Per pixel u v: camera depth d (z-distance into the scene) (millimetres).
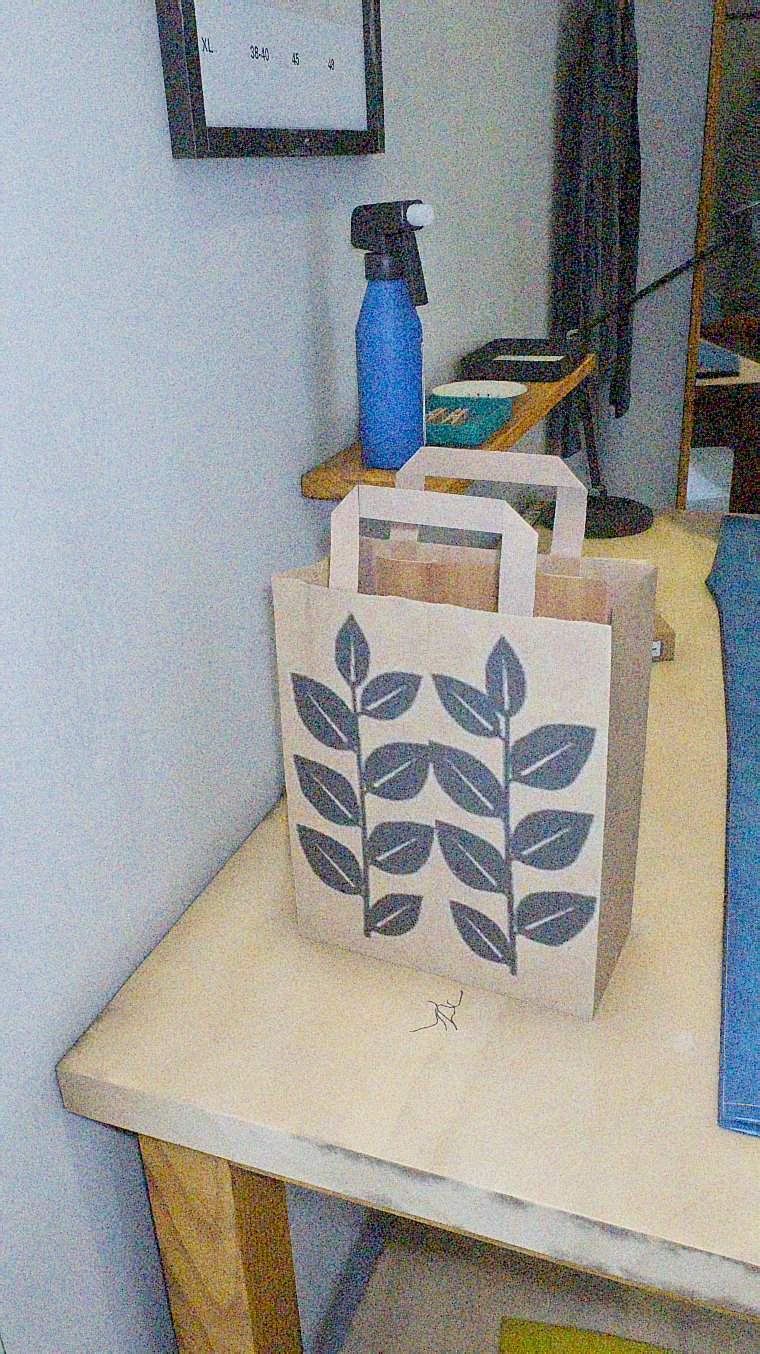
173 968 770
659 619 1216
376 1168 620
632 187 2007
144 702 746
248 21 756
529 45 1466
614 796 669
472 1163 610
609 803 652
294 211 873
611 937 719
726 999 709
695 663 1190
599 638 594
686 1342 1216
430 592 742
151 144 679
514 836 671
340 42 897
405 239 863
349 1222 1313
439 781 680
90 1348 777
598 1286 1280
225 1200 735
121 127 649
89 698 685
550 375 1268
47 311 605
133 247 674
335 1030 708
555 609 707
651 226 2109
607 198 1780
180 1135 673
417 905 732
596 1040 690
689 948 766
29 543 613
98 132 629
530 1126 631
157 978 761
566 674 609
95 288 643
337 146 892
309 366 932
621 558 1488
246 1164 662
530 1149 617
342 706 691
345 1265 1318
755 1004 700
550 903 681
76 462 645
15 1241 677
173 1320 822
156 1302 864
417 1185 613
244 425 835
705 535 1583
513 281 1528
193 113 687
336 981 750
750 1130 616
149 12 662
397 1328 1244
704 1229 566
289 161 855
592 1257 587
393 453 935
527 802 656
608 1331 1231
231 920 816
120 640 710
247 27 755
